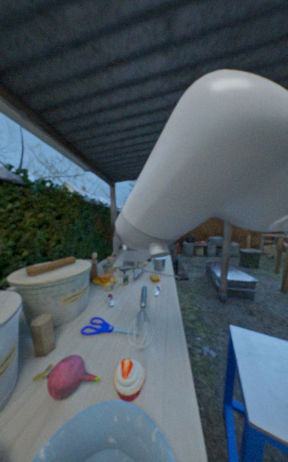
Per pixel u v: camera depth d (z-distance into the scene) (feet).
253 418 0.937
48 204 2.905
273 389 1.101
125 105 2.035
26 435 0.697
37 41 1.275
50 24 1.192
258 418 0.937
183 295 5.488
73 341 1.268
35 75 1.552
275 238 11.047
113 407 0.659
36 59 1.414
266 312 4.354
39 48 1.316
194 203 0.247
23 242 2.423
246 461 0.978
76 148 2.910
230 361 1.798
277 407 0.992
